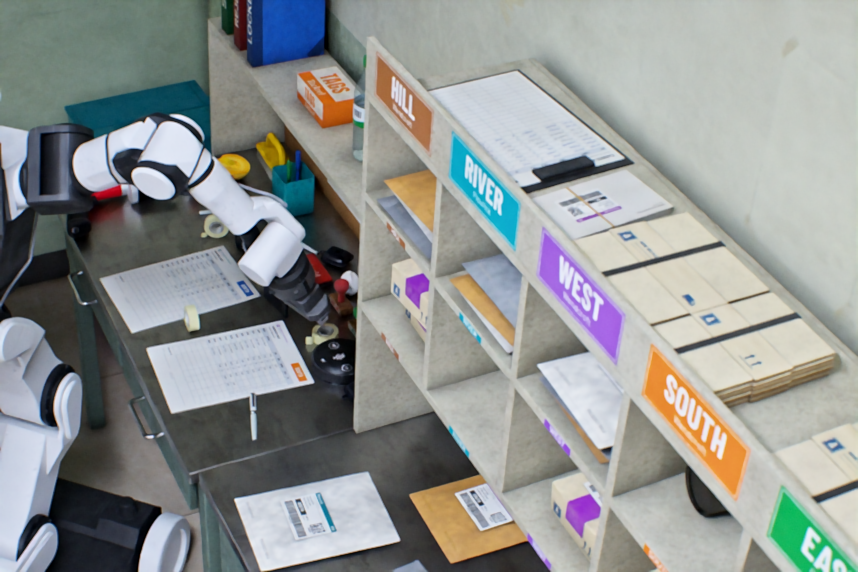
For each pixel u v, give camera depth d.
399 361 2.459
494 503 2.594
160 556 3.335
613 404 1.938
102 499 3.440
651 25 2.128
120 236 3.327
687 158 2.127
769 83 1.906
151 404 2.899
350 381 2.949
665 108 2.148
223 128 3.581
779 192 1.943
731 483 1.608
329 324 3.078
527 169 2.140
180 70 4.214
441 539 2.534
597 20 2.262
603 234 1.962
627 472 1.865
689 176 2.133
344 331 3.093
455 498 2.603
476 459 2.259
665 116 2.153
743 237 2.044
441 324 2.307
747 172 1.999
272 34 3.186
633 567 2.005
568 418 2.001
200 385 2.928
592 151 2.191
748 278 1.899
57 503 3.420
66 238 3.478
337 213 3.444
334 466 2.680
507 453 2.151
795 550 1.520
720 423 1.601
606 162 2.168
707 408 1.619
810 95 1.834
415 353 2.457
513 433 2.130
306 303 2.668
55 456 3.170
